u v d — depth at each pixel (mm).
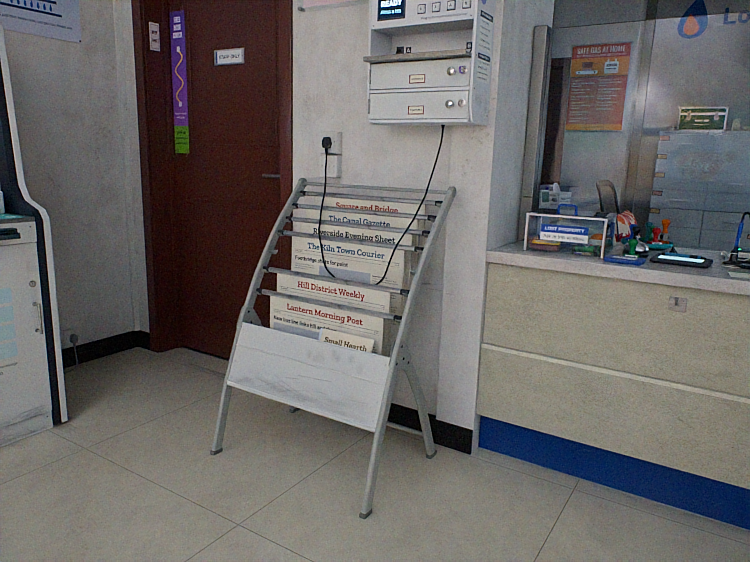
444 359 2225
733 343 1717
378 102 2028
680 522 1841
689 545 1731
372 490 1826
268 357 2093
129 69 2984
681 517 1867
